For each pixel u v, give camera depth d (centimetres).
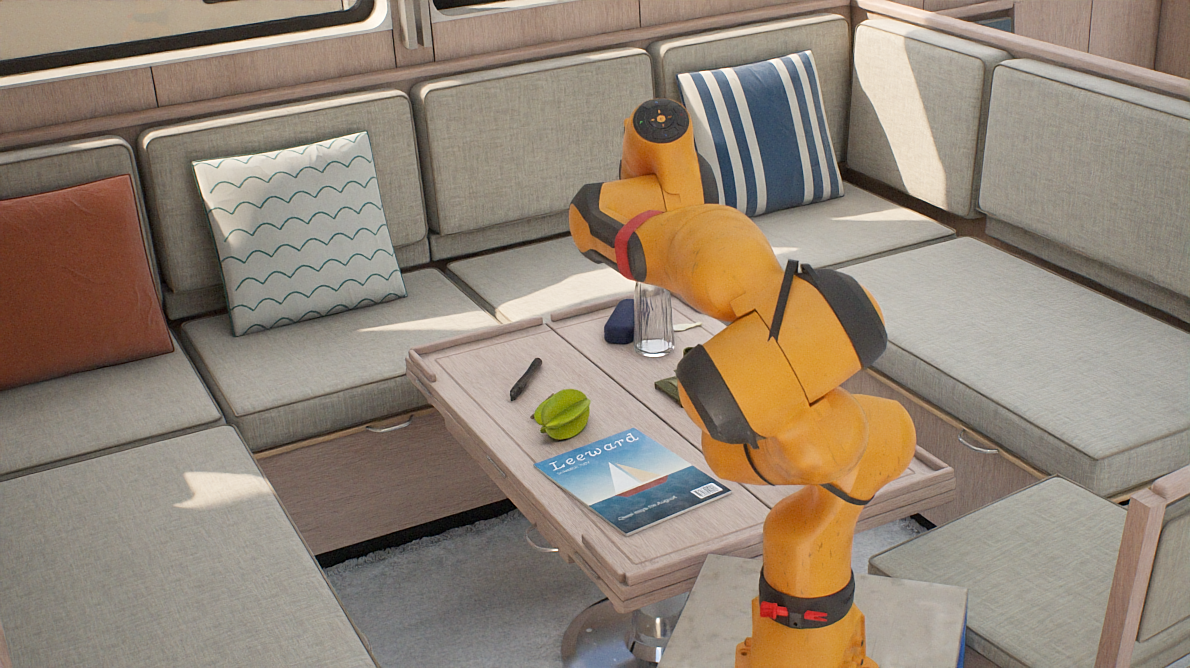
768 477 169.3
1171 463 266.3
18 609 231.1
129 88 328.0
